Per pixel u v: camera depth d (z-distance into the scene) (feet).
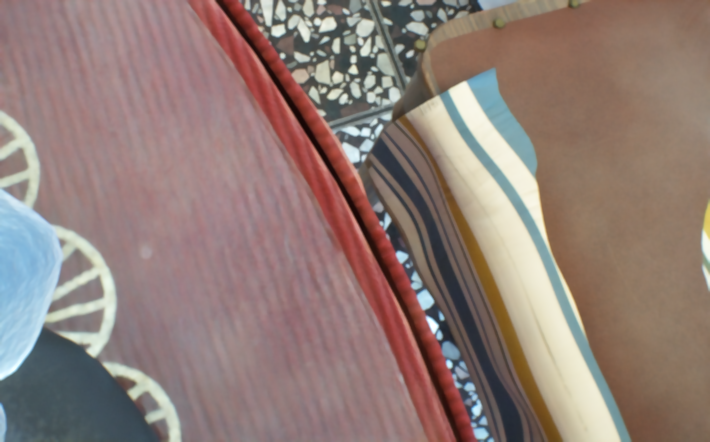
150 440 0.660
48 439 0.607
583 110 1.854
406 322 0.844
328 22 3.458
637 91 1.872
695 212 1.841
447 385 0.853
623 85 1.873
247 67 0.866
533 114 1.854
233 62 0.865
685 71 1.894
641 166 1.841
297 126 0.865
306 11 3.457
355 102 3.409
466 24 1.948
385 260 0.870
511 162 1.848
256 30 0.899
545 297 1.820
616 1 1.980
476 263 1.924
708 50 1.911
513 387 1.953
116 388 0.669
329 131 0.931
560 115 1.851
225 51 0.866
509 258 1.849
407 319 0.899
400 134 2.072
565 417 1.803
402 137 2.075
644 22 1.930
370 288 0.837
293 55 3.420
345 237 0.844
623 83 1.874
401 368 0.826
